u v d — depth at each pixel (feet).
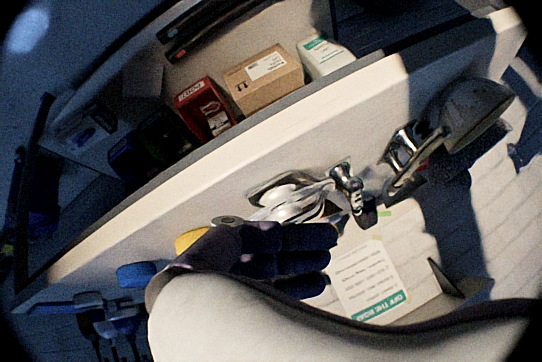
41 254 4.387
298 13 2.091
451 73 0.625
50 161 3.144
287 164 0.732
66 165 3.441
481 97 0.549
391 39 2.934
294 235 0.337
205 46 2.061
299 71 2.192
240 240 0.315
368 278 2.109
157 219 0.687
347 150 0.838
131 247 0.797
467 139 0.823
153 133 2.752
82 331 2.484
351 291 2.122
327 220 1.217
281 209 0.769
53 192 2.917
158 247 0.916
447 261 1.874
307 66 2.542
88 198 4.093
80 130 1.943
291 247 0.338
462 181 1.001
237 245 0.300
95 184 4.134
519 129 1.884
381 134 0.843
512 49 0.623
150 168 3.093
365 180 1.398
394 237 2.158
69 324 3.275
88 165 2.628
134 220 0.699
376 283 2.064
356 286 2.122
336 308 2.117
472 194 1.967
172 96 2.423
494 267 1.634
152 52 1.855
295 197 0.761
